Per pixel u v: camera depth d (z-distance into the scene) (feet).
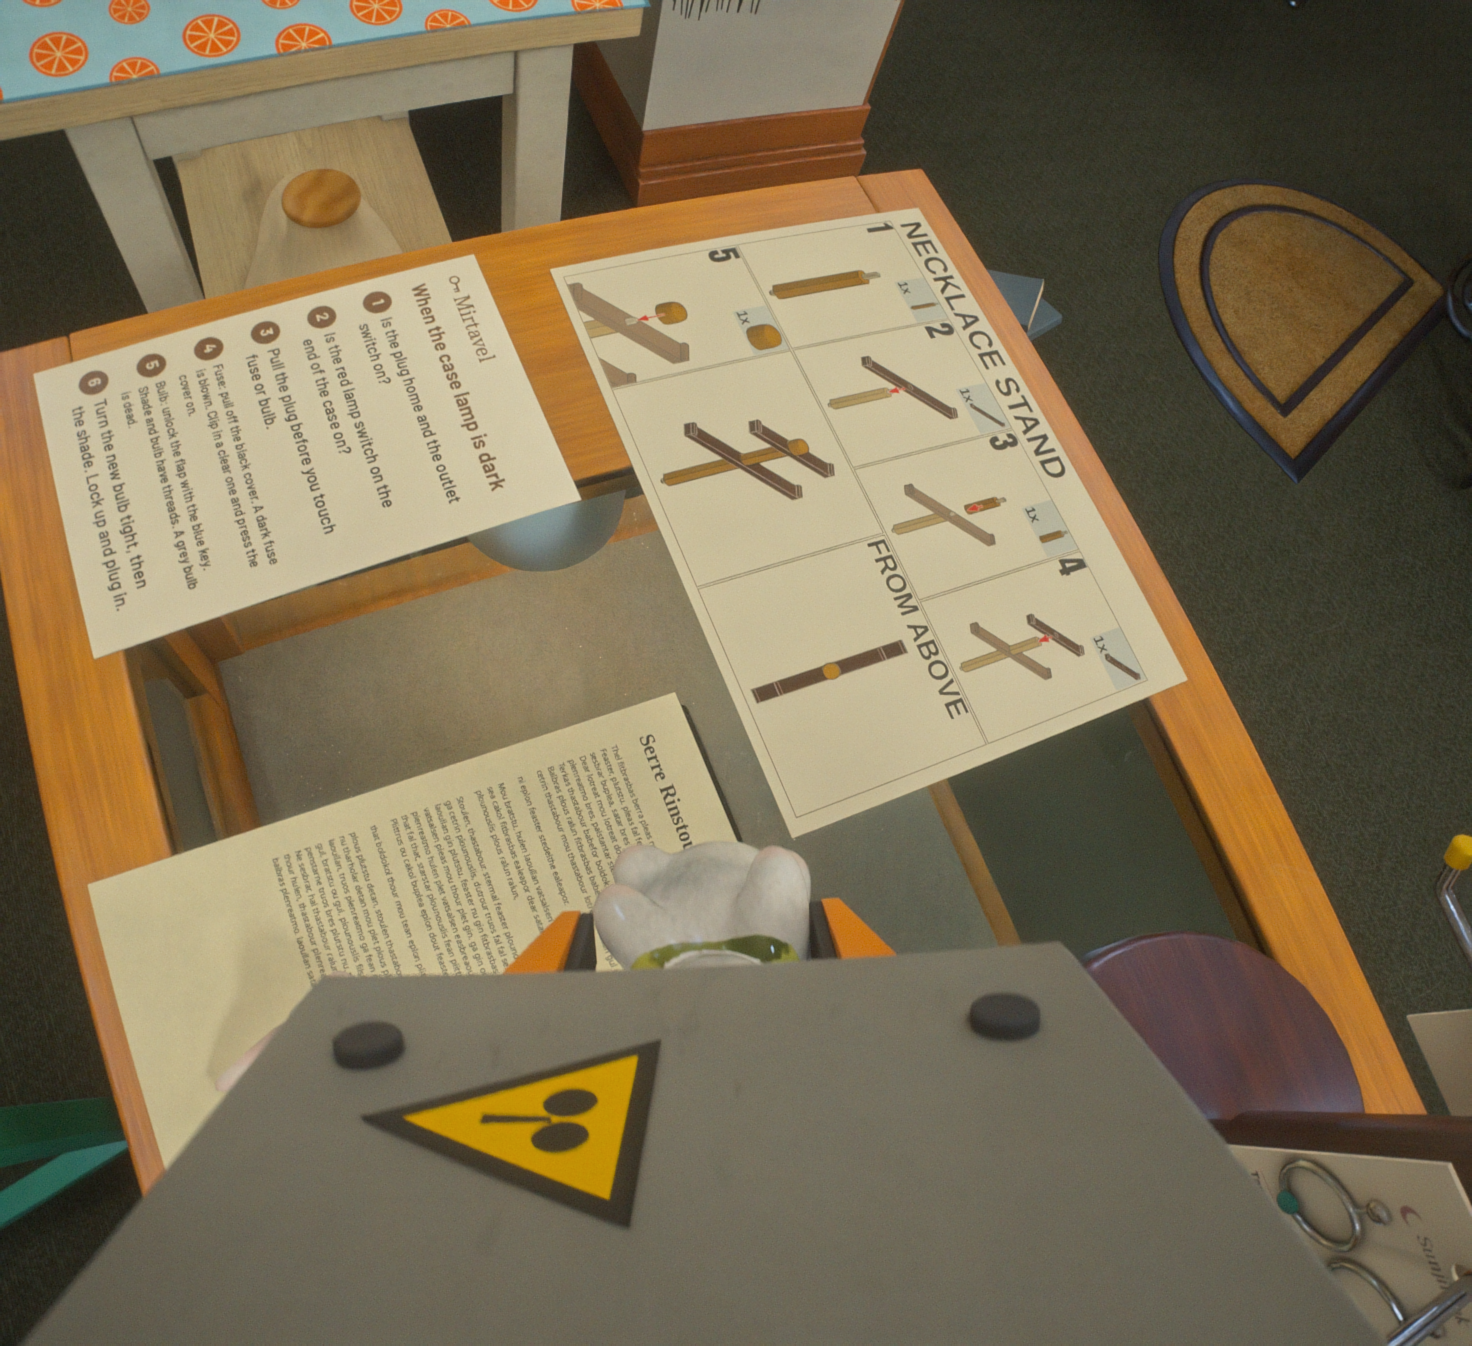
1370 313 6.710
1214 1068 1.287
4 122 1.731
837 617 1.473
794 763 1.385
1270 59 7.720
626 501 2.707
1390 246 7.074
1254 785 1.522
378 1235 0.200
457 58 2.044
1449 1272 0.712
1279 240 6.767
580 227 1.634
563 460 1.473
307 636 2.405
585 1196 0.213
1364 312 6.697
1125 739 5.104
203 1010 1.130
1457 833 5.352
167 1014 1.119
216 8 1.875
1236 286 6.463
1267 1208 0.195
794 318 1.648
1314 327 6.503
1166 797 5.039
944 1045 0.276
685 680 2.560
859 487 1.557
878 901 2.463
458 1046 0.283
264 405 1.410
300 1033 0.290
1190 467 5.832
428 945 1.212
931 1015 0.294
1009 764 4.925
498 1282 0.187
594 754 1.336
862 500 1.550
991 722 1.465
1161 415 5.928
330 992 0.318
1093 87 7.000
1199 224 6.612
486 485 1.435
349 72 1.964
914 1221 0.202
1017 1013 0.279
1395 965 4.980
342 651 2.411
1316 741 5.352
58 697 1.216
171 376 1.397
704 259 1.656
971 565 1.549
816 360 1.626
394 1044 0.275
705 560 1.463
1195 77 7.357
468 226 5.410
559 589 2.577
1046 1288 0.179
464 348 1.507
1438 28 8.620
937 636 1.495
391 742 2.361
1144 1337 0.164
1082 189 6.528
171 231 2.263
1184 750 1.517
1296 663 5.504
